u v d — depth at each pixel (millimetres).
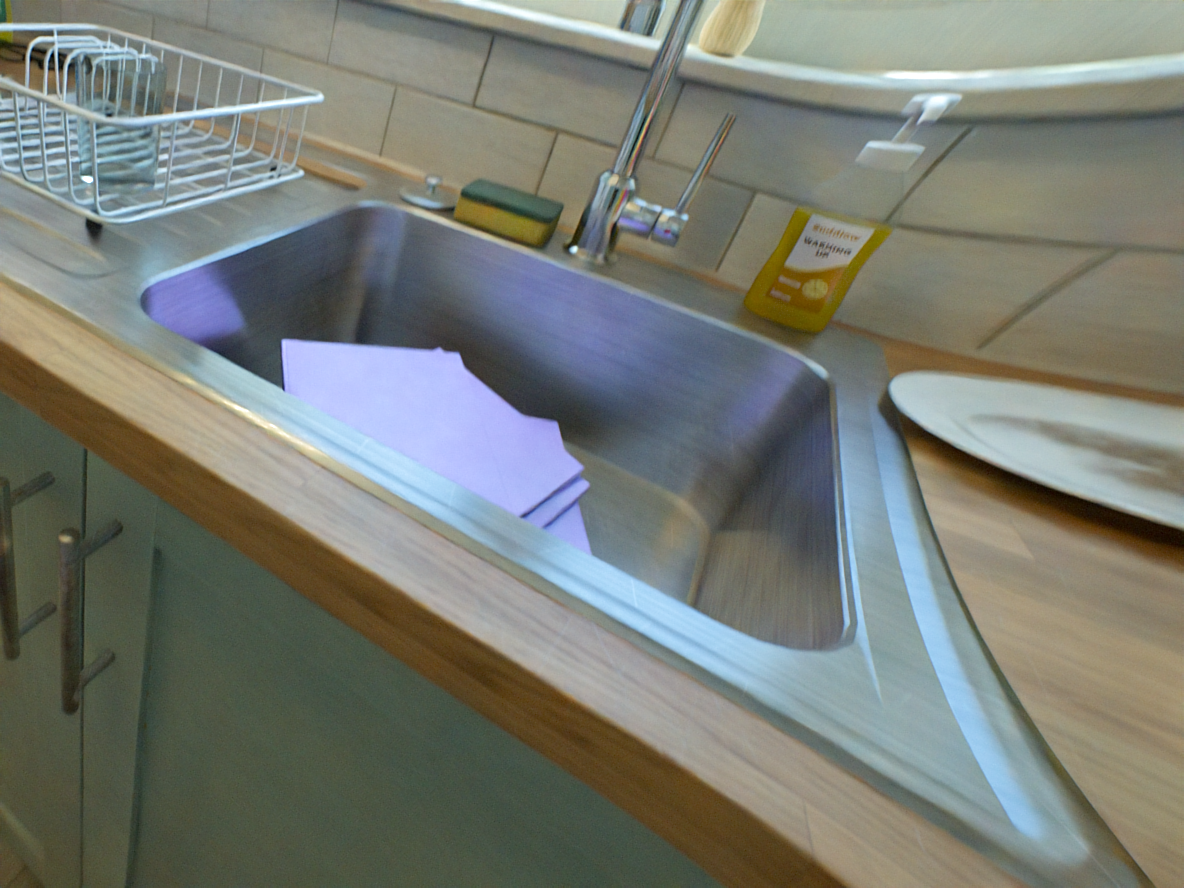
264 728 441
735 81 635
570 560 323
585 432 701
